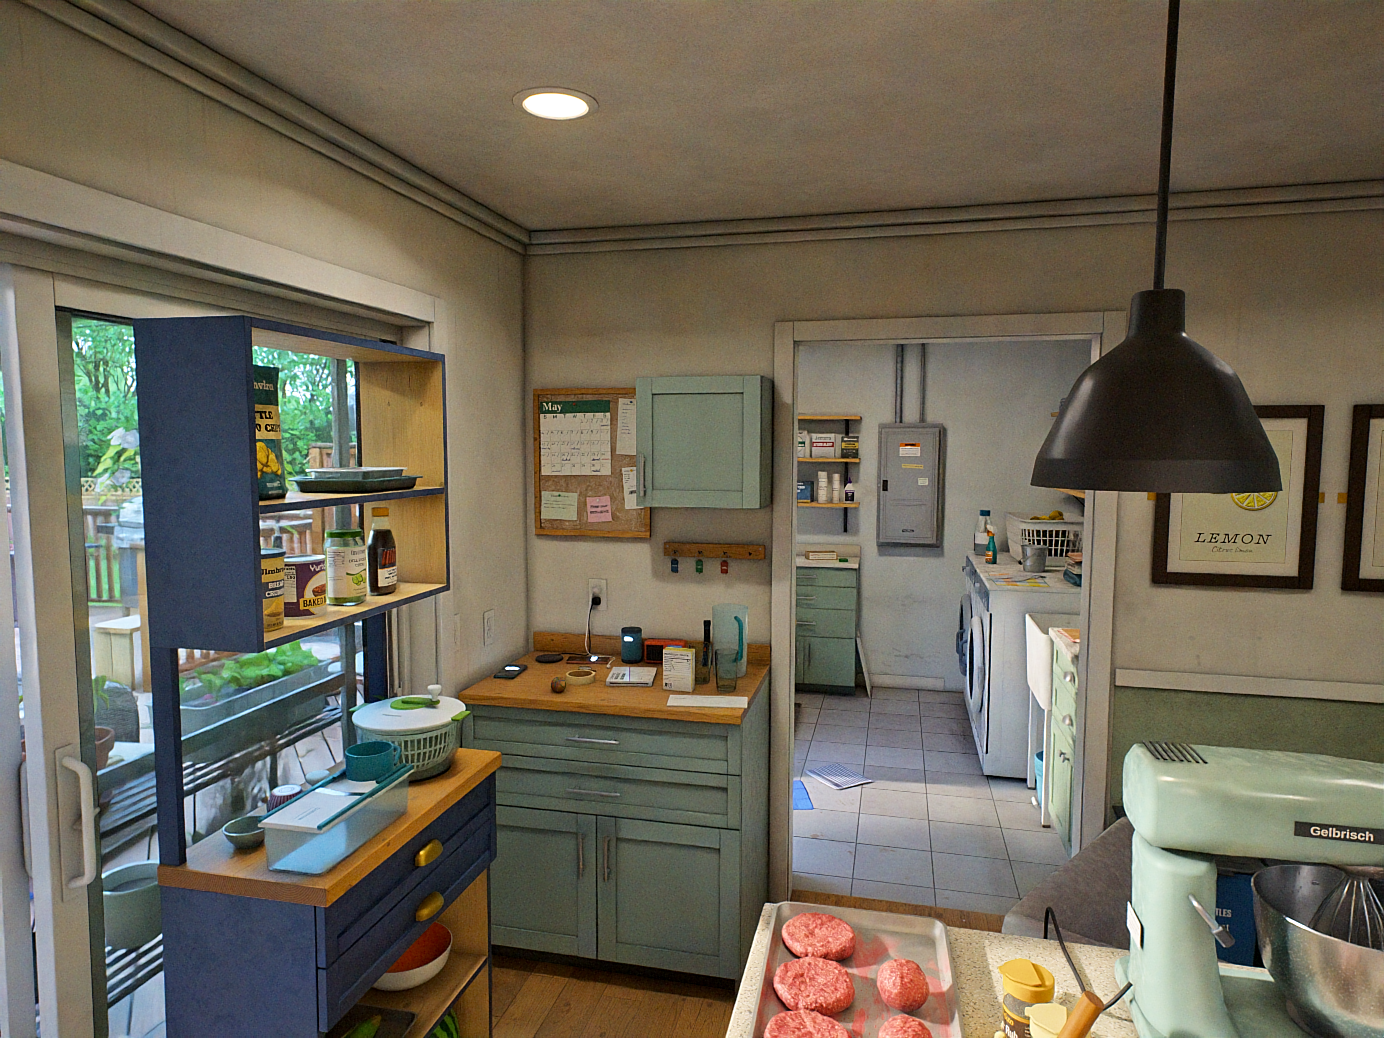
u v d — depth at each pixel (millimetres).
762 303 3004
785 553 3040
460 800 2035
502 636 3091
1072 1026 828
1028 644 4143
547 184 2564
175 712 1602
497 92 1893
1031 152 2279
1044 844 3675
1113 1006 1204
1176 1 869
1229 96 1919
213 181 1761
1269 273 2647
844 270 2932
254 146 1869
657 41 1651
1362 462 2612
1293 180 2534
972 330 2839
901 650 5973
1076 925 1818
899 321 2889
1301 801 1045
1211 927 1067
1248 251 2654
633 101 1939
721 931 2598
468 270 2792
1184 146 2238
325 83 1854
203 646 1569
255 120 1871
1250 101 1948
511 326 3108
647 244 3064
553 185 2573
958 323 2847
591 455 3167
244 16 1567
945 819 3909
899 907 3161
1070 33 1621
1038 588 4251
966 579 5653
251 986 1605
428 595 2099
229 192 1802
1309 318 2632
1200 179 2518
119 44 1531
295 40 1658
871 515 5945
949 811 3994
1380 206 2556
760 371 3025
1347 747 2702
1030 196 2684
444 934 2218
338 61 1746
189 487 1548
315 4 1521
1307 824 1042
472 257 2816
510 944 2766
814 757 4666
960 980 1258
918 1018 1173
